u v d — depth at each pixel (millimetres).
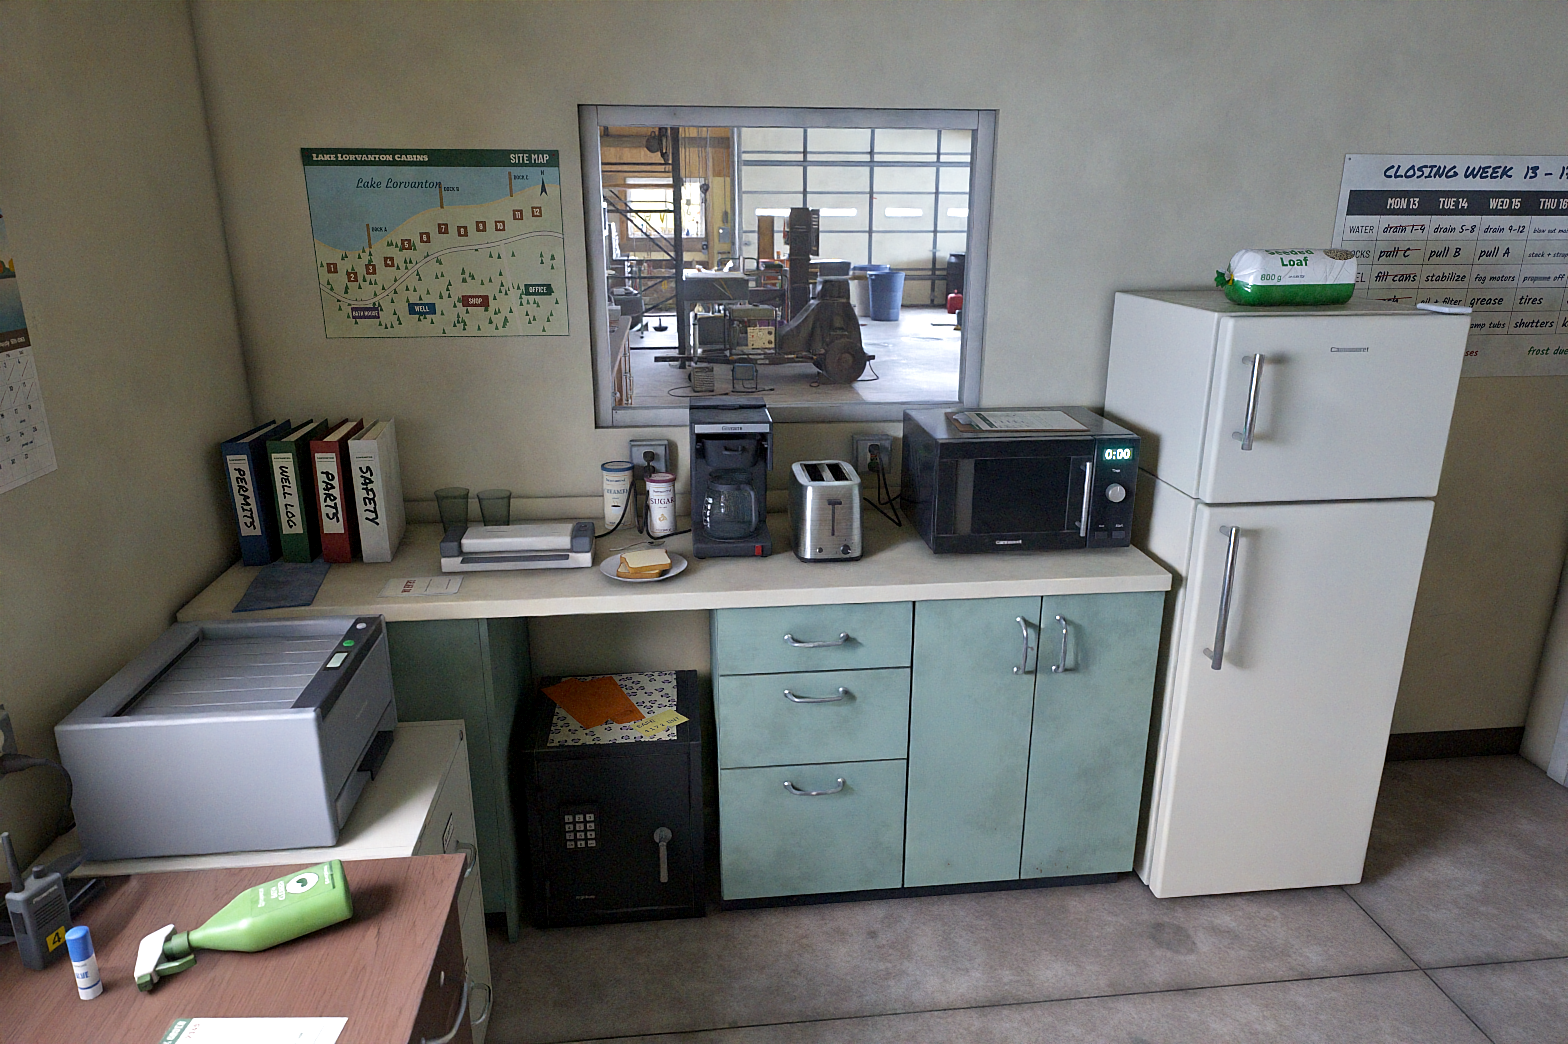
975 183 2680
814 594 2289
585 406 2707
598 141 2552
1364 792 2587
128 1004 1329
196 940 1399
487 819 2408
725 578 2342
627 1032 2246
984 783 2509
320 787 1655
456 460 2711
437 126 2468
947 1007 2318
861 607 2333
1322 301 2409
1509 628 3242
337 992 1351
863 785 2472
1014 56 2569
